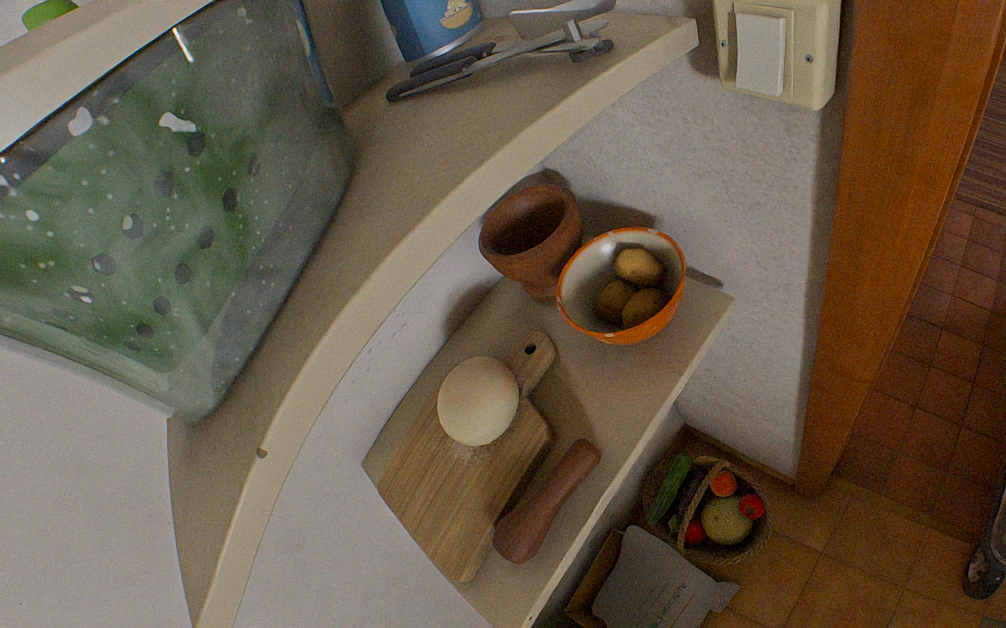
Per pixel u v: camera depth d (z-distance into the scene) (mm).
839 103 239
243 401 76
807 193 309
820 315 401
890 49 184
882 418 1306
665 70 275
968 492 1155
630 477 1014
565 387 385
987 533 846
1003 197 1888
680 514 1020
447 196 129
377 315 114
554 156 434
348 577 292
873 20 176
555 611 844
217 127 51
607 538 1003
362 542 322
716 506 1036
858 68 201
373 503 341
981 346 1442
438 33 218
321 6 149
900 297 330
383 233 120
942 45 170
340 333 100
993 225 1787
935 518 1116
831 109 244
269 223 94
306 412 89
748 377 663
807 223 334
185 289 50
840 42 207
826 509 1150
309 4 137
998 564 801
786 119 266
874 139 230
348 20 181
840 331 404
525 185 451
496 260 363
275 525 195
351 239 120
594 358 403
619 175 404
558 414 369
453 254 390
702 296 444
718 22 200
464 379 314
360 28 196
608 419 367
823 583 1028
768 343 534
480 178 139
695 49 251
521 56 201
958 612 953
